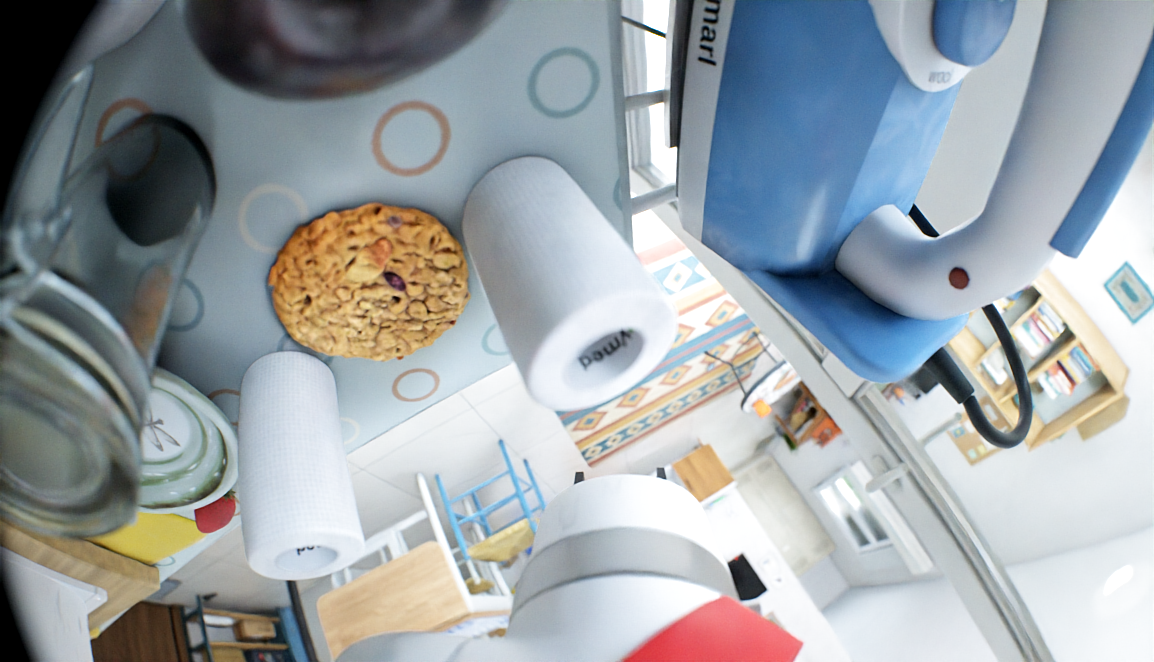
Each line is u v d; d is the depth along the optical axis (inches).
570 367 4.36
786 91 3.84
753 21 3.39
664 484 6.61
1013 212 3.17
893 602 159.99
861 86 3.40
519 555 134.80
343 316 4.40
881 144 4.12
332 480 4.02
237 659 47.95
